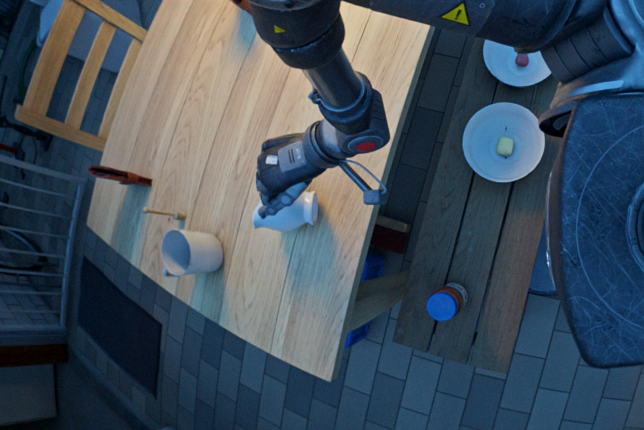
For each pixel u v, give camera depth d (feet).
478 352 2.536
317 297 1.941
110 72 5.210
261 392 3.548
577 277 0.676
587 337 0.637
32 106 1.936
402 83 2.363
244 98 2.374
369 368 3.723
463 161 3.039
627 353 0.620
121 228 2.059
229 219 2.099
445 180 2.993
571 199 0.726
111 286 3.919
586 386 3.597
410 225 4.238
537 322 3.887
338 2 1.015
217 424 3.307
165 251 1.761
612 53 0.932
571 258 0.689
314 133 1.617
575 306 0.659
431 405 3.565
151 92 2.427
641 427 3.363
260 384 3.588
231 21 2.590
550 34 0.915
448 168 3.024
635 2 0.910
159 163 2.232
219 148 2.260
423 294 2.700
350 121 1.394
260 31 0.945
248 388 3.555
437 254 2.802
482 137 3.050
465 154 2.819
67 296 3.773
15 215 4.227
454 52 5.005
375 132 1.524
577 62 1.012
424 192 4.430
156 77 2.469
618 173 0.738
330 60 1.148
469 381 3.668
